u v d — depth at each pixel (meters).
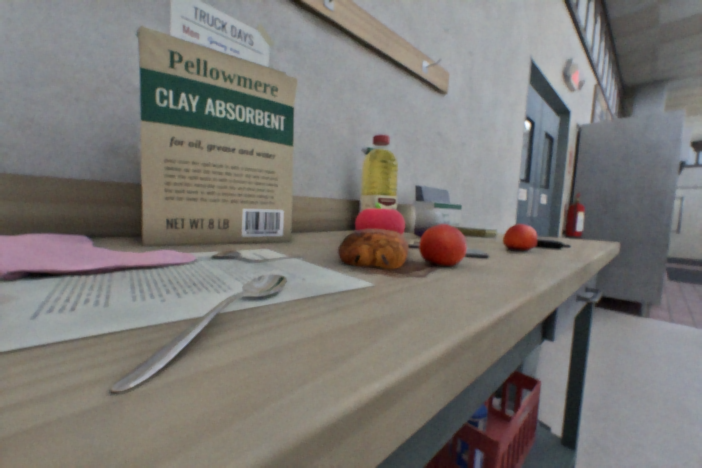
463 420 0.305
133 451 0.074
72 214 0.486
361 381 0.108
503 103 1.763
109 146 0.526
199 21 0.606
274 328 0.152
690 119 7.520
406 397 0.119
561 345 2.201
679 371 1.883
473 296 0.227
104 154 0.523
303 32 0.778
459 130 1.416
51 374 0.104
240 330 0.148
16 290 0.195
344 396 0.099
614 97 5.138
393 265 0.322
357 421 0.099
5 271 0.208
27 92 0.453
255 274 0.269
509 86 1.804
